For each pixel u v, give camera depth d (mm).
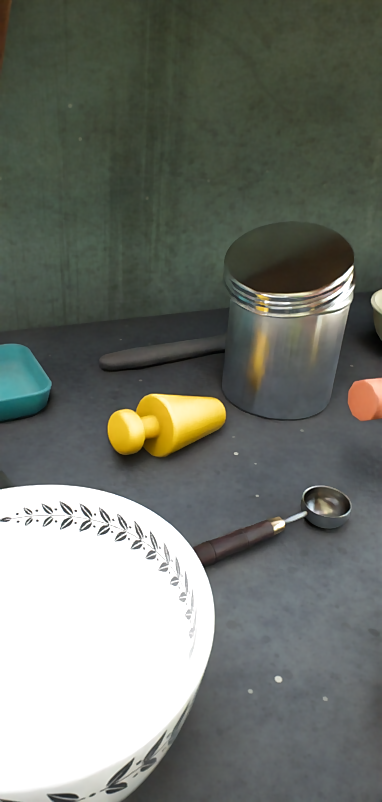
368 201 651
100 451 423
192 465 416
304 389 456
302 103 573
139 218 569
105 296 593
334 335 444
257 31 528
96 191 543
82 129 515
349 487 406
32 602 272
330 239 442
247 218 609
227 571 339
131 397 484
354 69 576
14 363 500
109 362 509
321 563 348
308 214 632
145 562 254
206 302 637
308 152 599
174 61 516
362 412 371
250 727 266
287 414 464
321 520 359
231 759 254
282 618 315
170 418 400
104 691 261
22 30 466
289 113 573
